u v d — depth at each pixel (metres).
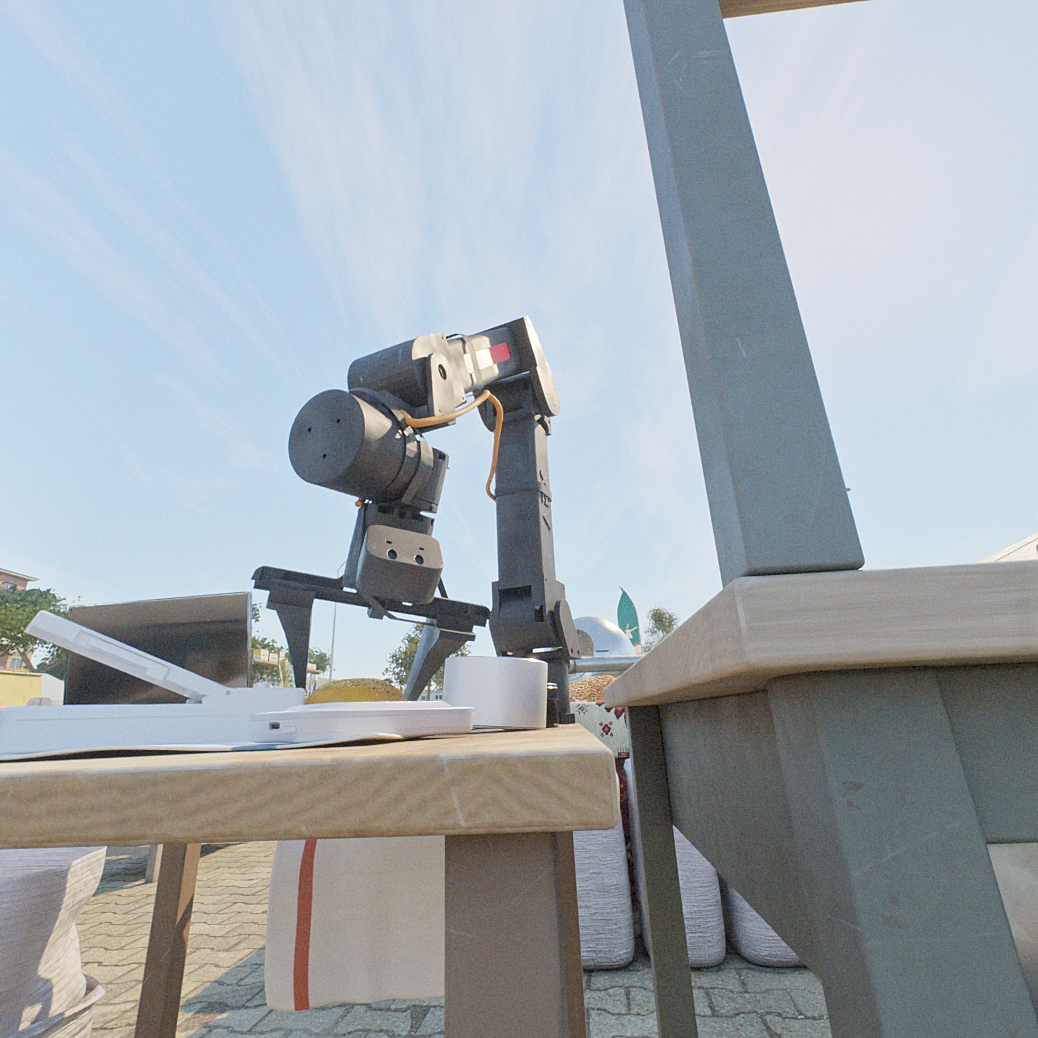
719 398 0.165
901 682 0.154
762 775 0.307
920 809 0.144
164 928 0.583
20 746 0.263
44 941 0.528
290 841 0.662
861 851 0.142
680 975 0.565
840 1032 0.151
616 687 0.527
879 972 0.134
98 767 0.141
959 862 0.140
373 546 0.326
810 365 0.165
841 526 0.148
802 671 0.158
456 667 0.350
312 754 0.155
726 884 1.907
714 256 0.182
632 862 2.249
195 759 0.158
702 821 0.464
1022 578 0.140
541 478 0.619
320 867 0.645
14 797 0.138
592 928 1.797
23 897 0.515
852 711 0.153
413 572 0.323
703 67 0.212
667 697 0.360
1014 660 0.152
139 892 2.924
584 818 0.126
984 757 0.154
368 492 0.369
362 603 0.408
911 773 0.147
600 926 1.797
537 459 0.618
